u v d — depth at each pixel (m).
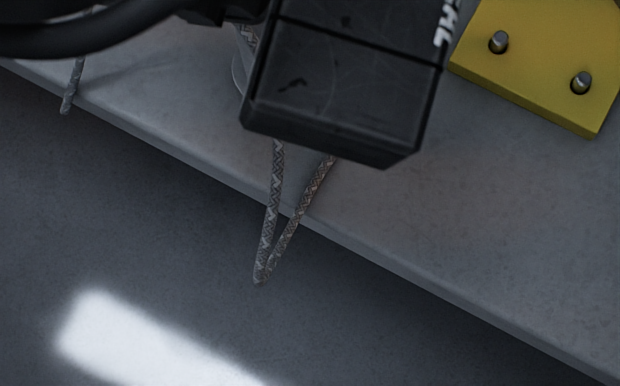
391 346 1.243
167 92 0.470
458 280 0.451
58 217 1.282
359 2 0.200
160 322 1.256
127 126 0.481
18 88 1.313
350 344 1.245
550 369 1.233
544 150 0.460
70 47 0.172
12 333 1.259
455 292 0.452
